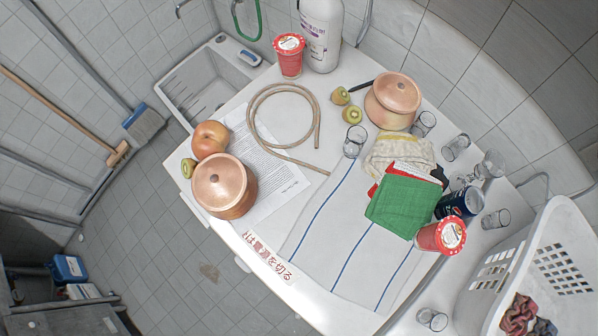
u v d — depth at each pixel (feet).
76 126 2.937
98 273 3.949
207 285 4.025
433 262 1.551
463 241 1.248
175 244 4.252
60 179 3.097
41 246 3.323
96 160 3.930
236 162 1.504
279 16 2.885
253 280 4.077
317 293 1.509
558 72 0.935
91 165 3.867
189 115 5.001
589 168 1.044
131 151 4.720
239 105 1.944
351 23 2.177
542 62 1.001
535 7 0.804
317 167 1.753
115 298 3.614
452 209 1.401
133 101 3.962
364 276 1.535
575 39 0.713
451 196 1.439
